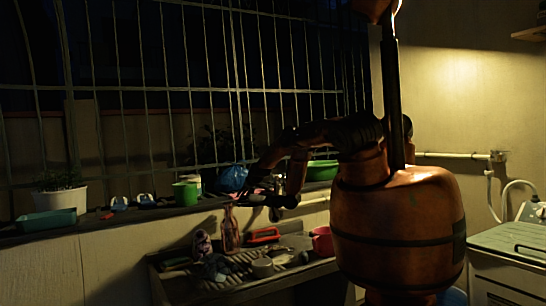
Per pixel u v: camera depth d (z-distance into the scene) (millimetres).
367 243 872
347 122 831
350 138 816
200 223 1497
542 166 1387
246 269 1286
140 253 1365
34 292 1193
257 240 1529
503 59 1482
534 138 1404
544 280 926
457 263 873
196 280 1210
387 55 968
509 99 1477
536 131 1395
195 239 1390
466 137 1673
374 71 2180
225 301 1078
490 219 1603
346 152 860
